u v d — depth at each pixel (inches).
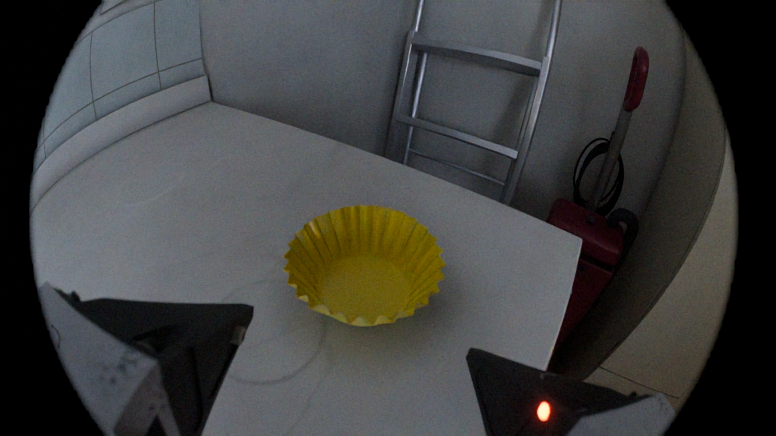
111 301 2.14
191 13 14.76
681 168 18.92
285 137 13.39
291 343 5.62
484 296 6.76
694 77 14.40
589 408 2.18
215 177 10.50
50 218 7.83
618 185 26.21
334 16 25.06
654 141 24.71
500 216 9.24
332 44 26.58
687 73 16.59
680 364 15.98
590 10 22.54
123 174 10.75
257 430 4.12
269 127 14.41
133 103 14.07
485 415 3.34
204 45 17.01
